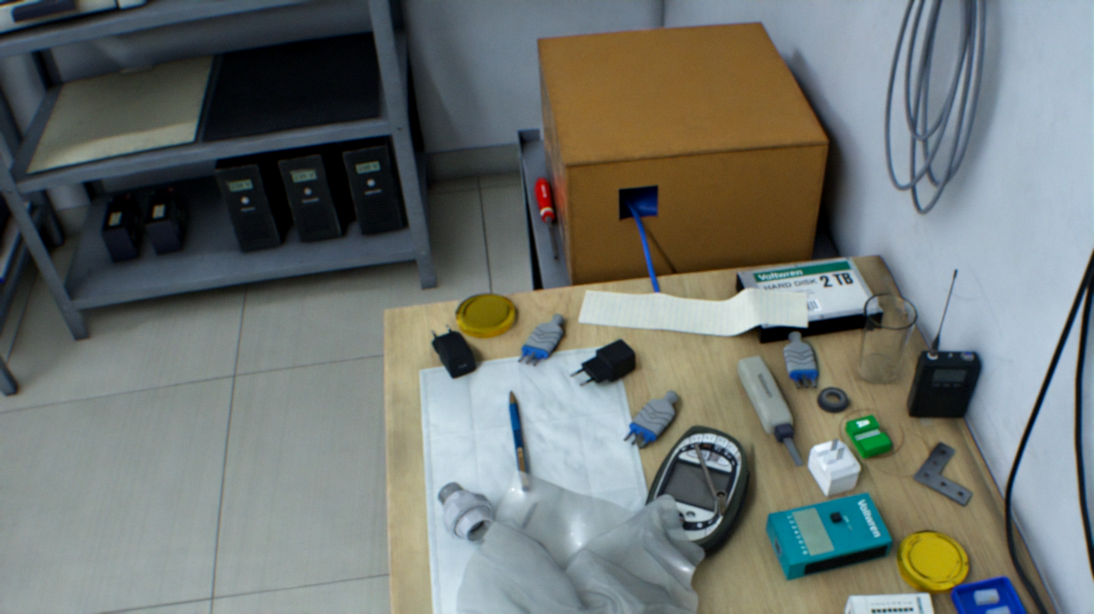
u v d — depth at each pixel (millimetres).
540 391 1116
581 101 1290
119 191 2507
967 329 1065
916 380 1063
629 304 1206
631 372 1137
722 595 957
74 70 2229
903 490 1038
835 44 1312
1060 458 910
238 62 2234
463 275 2463
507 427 1082
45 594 1877
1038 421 941
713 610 947
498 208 2632
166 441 2125
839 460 1013
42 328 2354
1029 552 995
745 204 1296
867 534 971
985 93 937
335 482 2060
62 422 2159
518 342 1165
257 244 2317
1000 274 972
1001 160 931
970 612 944
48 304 2410
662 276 1240
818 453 1022
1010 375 984
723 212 1300
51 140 2051
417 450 1063
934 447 1074
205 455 2102
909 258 1190
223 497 2032
